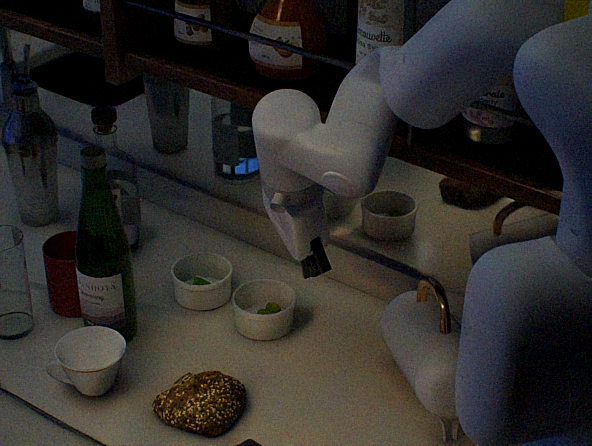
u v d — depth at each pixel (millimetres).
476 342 945
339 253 1632
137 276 1669
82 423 1387
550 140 875
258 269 1687
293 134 1176
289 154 1185
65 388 1445
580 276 910
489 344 926
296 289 1642
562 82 837
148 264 1697
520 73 867
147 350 1516
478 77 970
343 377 1469
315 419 1398
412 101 1035
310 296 1627
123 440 1362
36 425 1382
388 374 1475
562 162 882
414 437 1369
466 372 975
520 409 954
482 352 939
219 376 1408
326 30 1429
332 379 1466
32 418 1393
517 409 952
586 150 848
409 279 1568
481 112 1263
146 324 1567
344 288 1645
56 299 1568
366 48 1324
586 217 891
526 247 928
